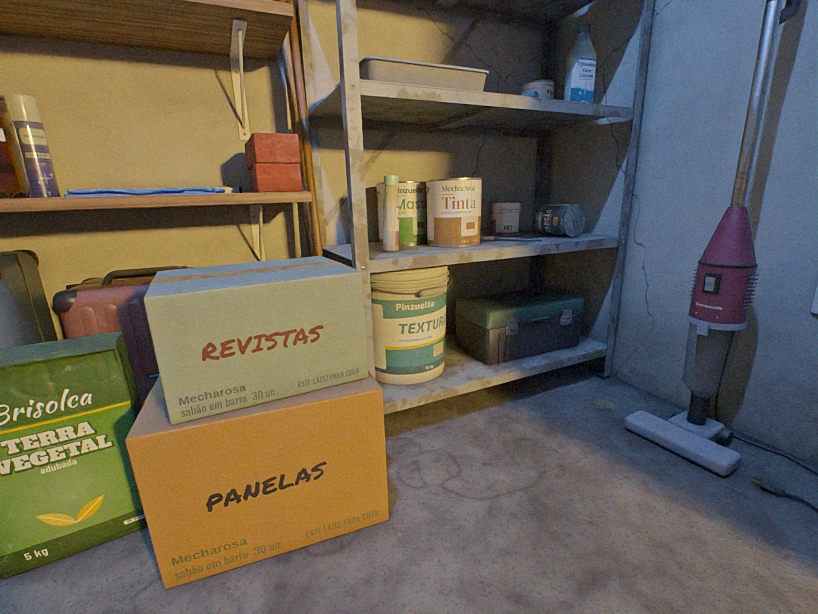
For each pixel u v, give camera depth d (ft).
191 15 2.626
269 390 2.226
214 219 3.657
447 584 2.190
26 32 2.763
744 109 3.128
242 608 2.087
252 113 3.584
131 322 2.849
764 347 3.233
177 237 3.564
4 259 2.626
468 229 3.616
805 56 2.759
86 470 2.366
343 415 2.325
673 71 3.563
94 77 3.064
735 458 2.945
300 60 3.531
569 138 4.708
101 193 2.688
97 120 3.134
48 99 2.980
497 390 4.390
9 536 2.232
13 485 2.191
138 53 3.143
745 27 3.042
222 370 2.080
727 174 3.300
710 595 2.073
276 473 2.261
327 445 2.335
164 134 3.343
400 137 4.221
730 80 3.184
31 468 2.217
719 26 3.195
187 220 3.566
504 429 3.648
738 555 2.297
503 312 3.978
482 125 4.456
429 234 3.769
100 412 2.338
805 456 3.080
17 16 2.528
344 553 2.405
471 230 3.635
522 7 4.199
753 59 3.028
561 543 2.427
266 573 2.286
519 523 2.588
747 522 2.526
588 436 3.500
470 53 4.330
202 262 3.699
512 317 4.030
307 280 2.186
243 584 2.221
